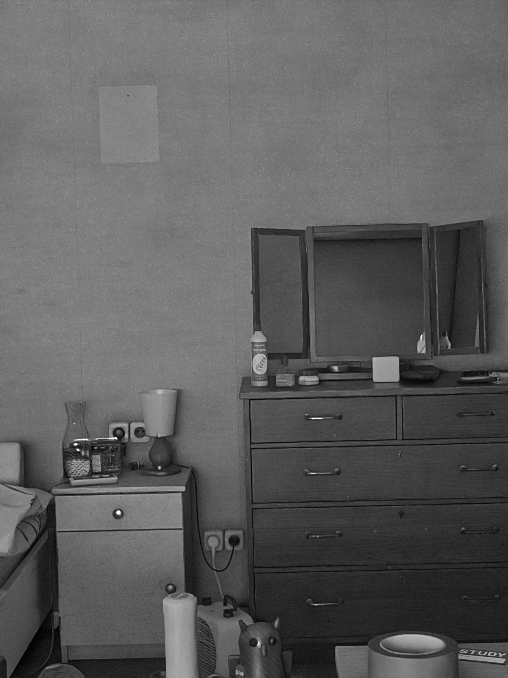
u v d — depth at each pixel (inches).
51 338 174.94
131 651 163.73
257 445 157.12
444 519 157.47
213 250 173.81
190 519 174.07
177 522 160.48
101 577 161.10
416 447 156.88
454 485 157.16
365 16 171.34
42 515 161.04
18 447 162.34
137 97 172.48
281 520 157.74
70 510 160.54
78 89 172.51
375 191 172.97
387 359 162.05
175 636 59.21
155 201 173.44
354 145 172.57
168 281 174.19
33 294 174.55
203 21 171.66
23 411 175.70
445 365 174.52
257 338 161.01
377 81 171.93
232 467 175.88
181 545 160.68
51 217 173.77
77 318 174.70
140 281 174.23
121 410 175.52
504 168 172.53
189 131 172.72
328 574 158.14
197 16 171.62
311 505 157.56
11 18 171.95
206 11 171.56
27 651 167.72
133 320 174.62
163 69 172.18
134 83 172.36
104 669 159.78
